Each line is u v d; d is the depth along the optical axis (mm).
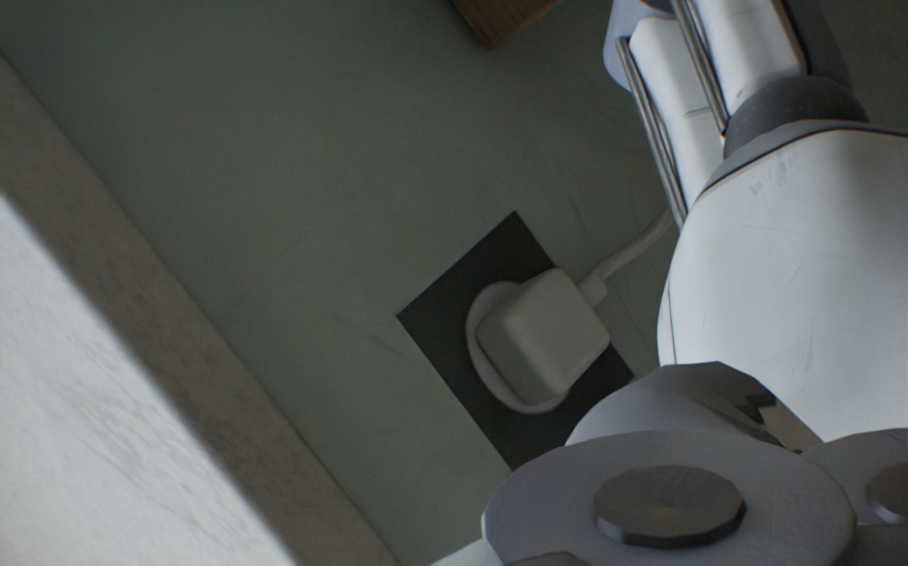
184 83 552
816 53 218
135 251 487
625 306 657
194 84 554
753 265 201
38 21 523
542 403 614
